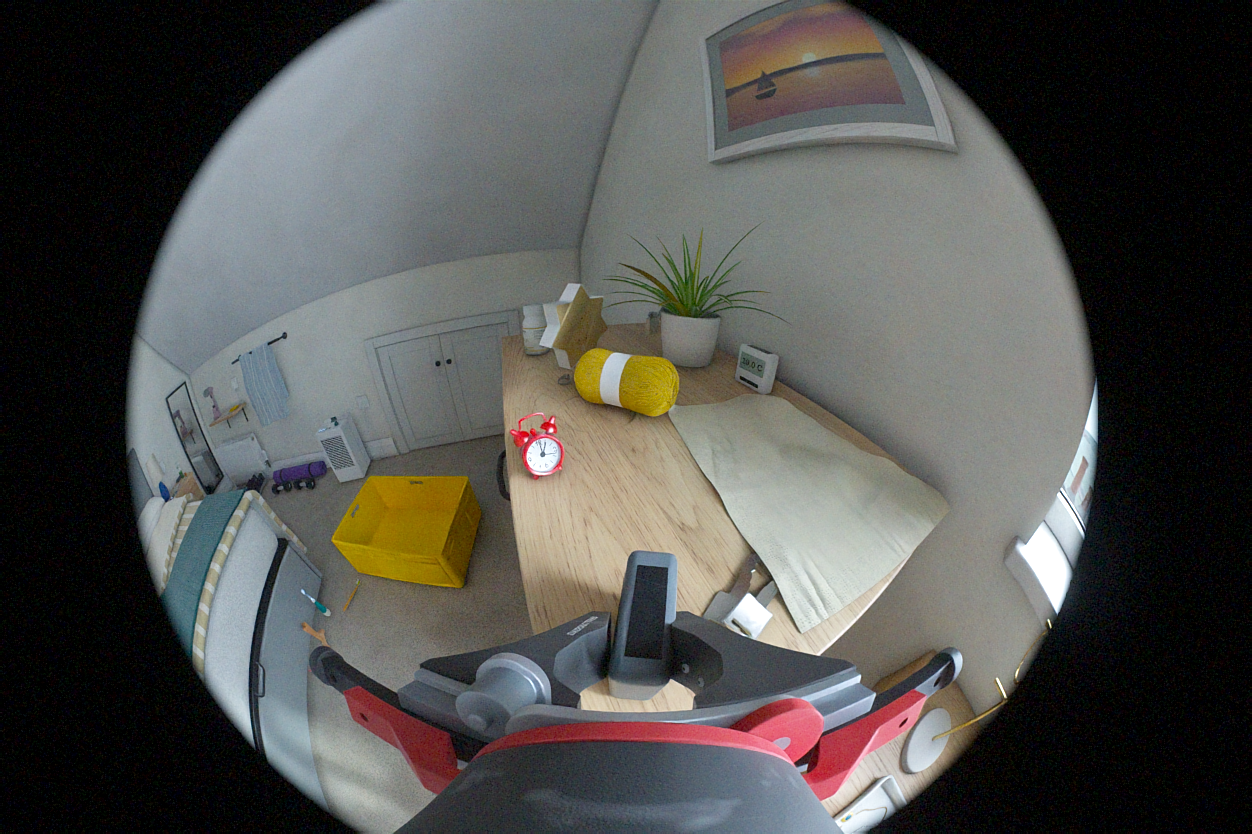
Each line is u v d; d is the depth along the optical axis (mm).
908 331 242
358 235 912
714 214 537
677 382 355
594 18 286
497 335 1695
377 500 1263
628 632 97
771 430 326
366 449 1678
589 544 208
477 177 929
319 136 315
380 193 772
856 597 143
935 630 169
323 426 1347
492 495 1525
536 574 184
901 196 172
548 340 455
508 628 905
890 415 294
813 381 423
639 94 584
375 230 945
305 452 1480
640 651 90
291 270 810
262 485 1251
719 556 195
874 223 233
